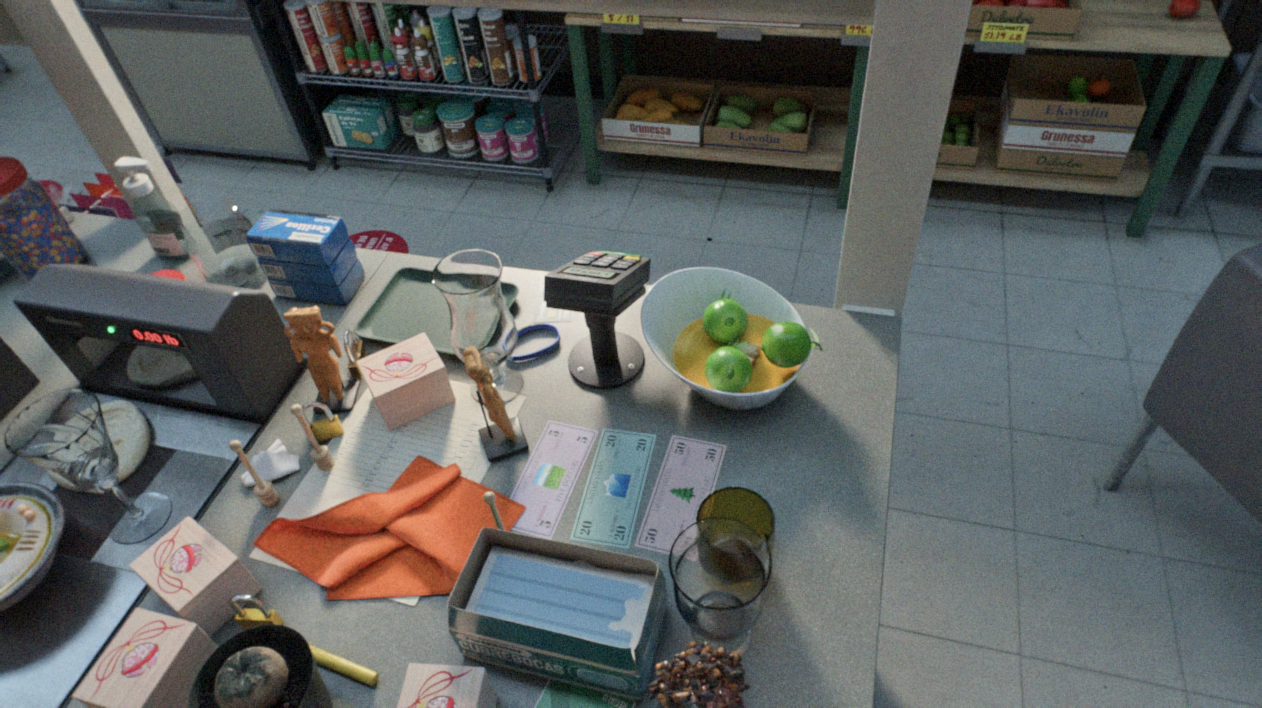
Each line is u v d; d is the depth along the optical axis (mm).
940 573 1884
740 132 2794
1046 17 2206
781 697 782
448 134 2972
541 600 806
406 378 1011
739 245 2724
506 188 3049
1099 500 1980
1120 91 2598
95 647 871
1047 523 1949
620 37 3223
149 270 1306
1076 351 2302
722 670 704
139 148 1302
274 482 1002
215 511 979
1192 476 2005
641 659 747
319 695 762
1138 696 1672
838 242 2696
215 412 1086
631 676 752
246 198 3136
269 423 1067
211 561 856
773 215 2818
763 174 2983
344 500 974
